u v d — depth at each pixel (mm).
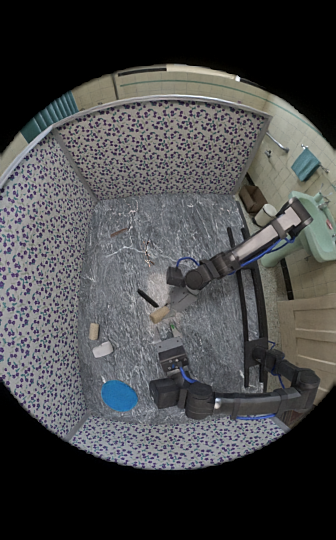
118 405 442
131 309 611
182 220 752
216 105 303
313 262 919
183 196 809
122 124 377
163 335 577
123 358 542
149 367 531
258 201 1632
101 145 454
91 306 613
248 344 530
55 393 303
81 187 626
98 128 369
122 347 558
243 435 274
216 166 613
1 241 216
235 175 660
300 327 908
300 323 915
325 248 673
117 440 290
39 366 288
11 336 218
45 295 402
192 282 366
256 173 1575
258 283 644
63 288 514
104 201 809
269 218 1365
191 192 812
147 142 479
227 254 367
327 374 459
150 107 321
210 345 559
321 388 451
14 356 204
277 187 1251
